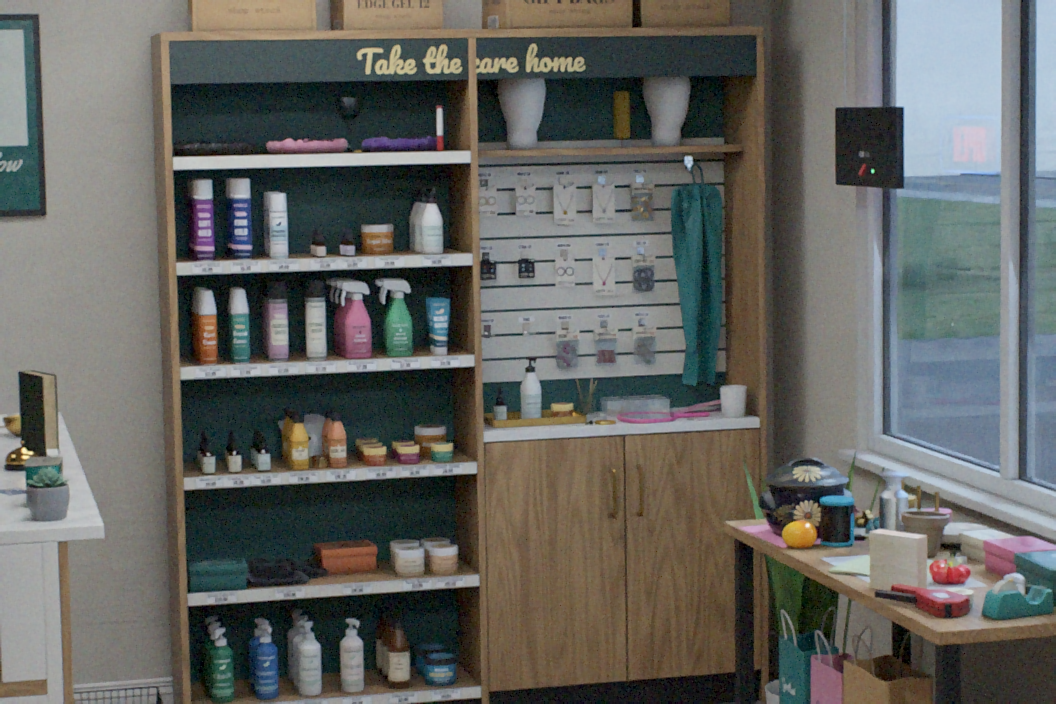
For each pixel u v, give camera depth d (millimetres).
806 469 5714
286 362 6663
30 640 4437
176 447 6574
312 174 6919
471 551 6921
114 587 6920
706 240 7129
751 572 5943
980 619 4781
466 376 6885
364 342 6722
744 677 5967
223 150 6571
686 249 7128
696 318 7133
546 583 6882
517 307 7103
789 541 5584
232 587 6672
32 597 4430
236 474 6653
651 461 6925
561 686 6956
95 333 6834
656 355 7227
